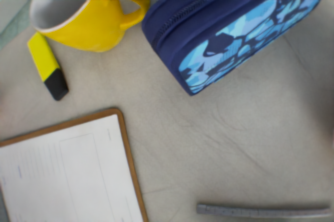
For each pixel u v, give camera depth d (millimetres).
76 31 190
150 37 141
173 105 257
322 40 228
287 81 234
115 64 276
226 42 146
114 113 267
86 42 217
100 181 261
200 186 242
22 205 285
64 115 285
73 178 269
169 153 252
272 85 237
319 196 212
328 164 214
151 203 251
